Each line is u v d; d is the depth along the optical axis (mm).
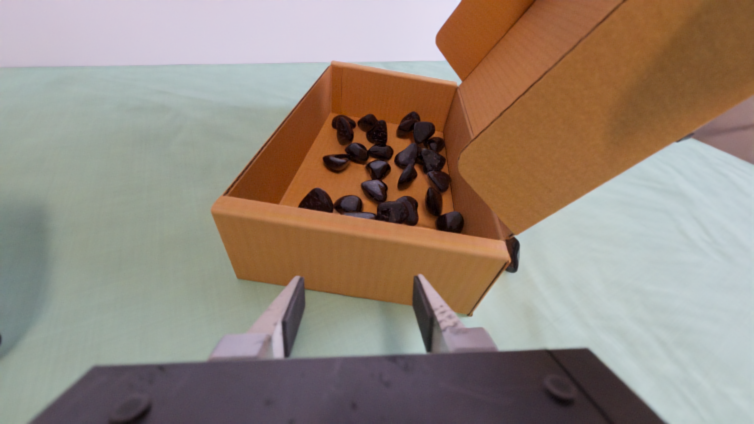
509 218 157
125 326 171
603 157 128
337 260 175
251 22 482
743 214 366
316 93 323
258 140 339
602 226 307
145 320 175
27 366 150
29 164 259
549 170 135
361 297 202
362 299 205
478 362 70
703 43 96
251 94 427
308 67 548
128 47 430
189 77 442
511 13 310
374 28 587
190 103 382
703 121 113
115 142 299
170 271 201
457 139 323
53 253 199
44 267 191
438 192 279
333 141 354
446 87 373
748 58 98
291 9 497
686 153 490
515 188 143
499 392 62
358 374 66
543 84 109
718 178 434
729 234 329
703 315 237
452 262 166
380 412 57
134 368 66
